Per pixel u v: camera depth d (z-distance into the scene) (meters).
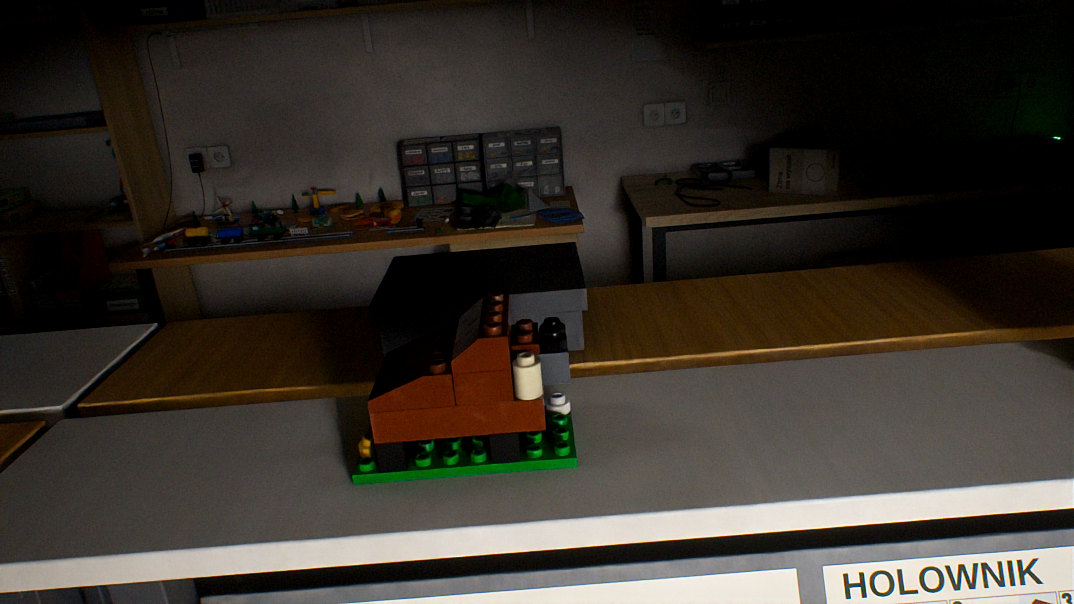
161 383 0.583
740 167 2.978
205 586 0.621
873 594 0.569
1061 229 3.221
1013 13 2.803
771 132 3.074
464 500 0.413
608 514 0.391
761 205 2.521
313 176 3.097
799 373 0.517
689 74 2.988
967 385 0.484
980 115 3.068
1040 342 0.531
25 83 2.920
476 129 3.045
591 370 0.559
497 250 0.663
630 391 0.512
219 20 2.658
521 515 0.396
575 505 0.401
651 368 0.560
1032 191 2.494
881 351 0.559
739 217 2.504
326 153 3.066
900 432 0.440
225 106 2.993
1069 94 3.046
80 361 0.636
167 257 2.581
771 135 3.078
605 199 3.157
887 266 0.694
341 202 3.138
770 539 0.656
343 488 0.432
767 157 3.109
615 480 0.419
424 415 0.420
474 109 3.017
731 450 0.437
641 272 3.178
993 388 0.478
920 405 0.466
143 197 2.873
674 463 0.429
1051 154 2.611
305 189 3.116
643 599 0.572
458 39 2.924
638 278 3.187
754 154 3.104
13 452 0.506
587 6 2.892
